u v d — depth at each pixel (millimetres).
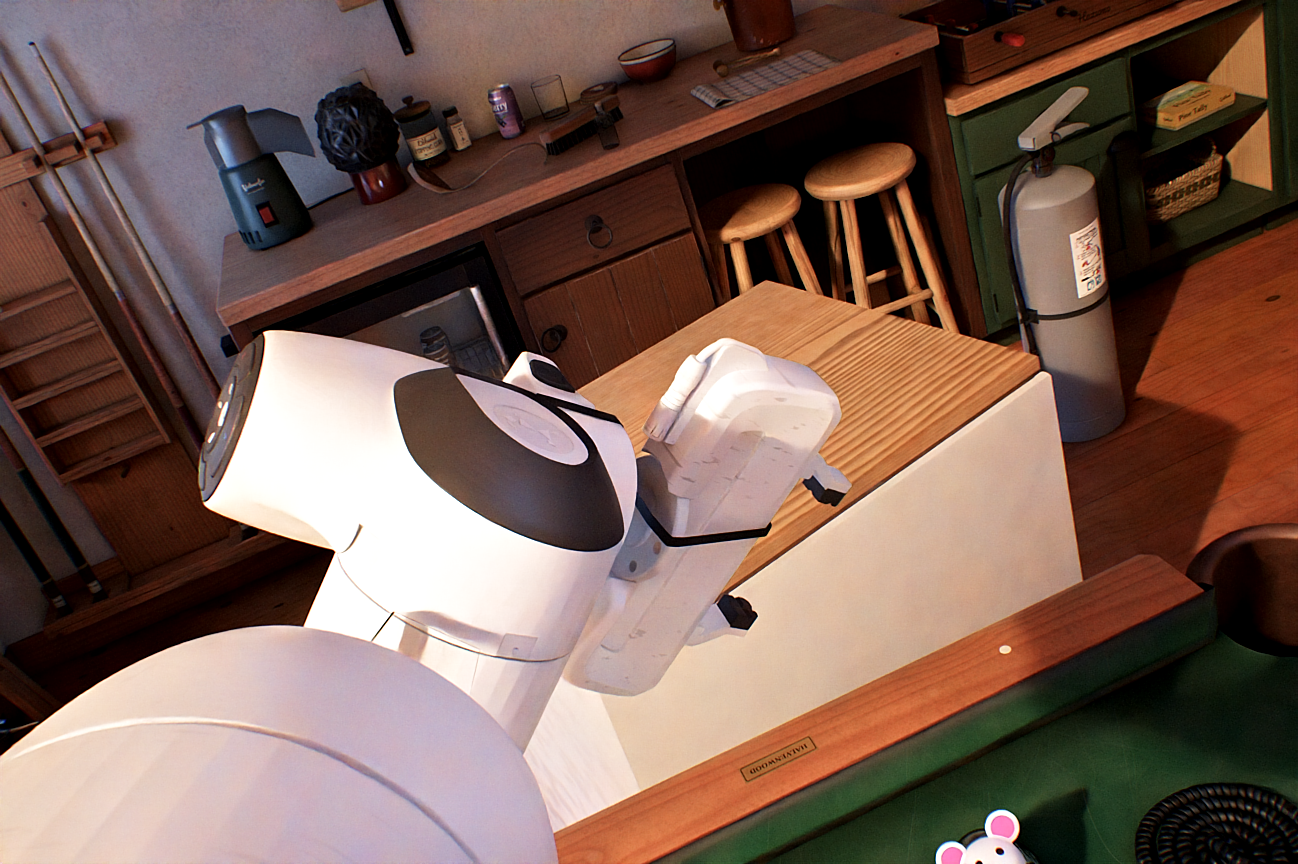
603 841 1079
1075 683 1081
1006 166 2931
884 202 3082
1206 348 2947
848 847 1053
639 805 1103
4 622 3198
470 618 399
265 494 437
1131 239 3109
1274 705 1048
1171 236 3195
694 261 2761
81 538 3172
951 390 1616
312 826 162
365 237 2593
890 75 2748
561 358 2755
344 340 484
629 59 3069
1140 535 2438
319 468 425
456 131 2980
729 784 1093
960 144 2872
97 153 2824
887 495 1504
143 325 3008
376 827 170
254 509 451
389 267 2572
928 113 2824
